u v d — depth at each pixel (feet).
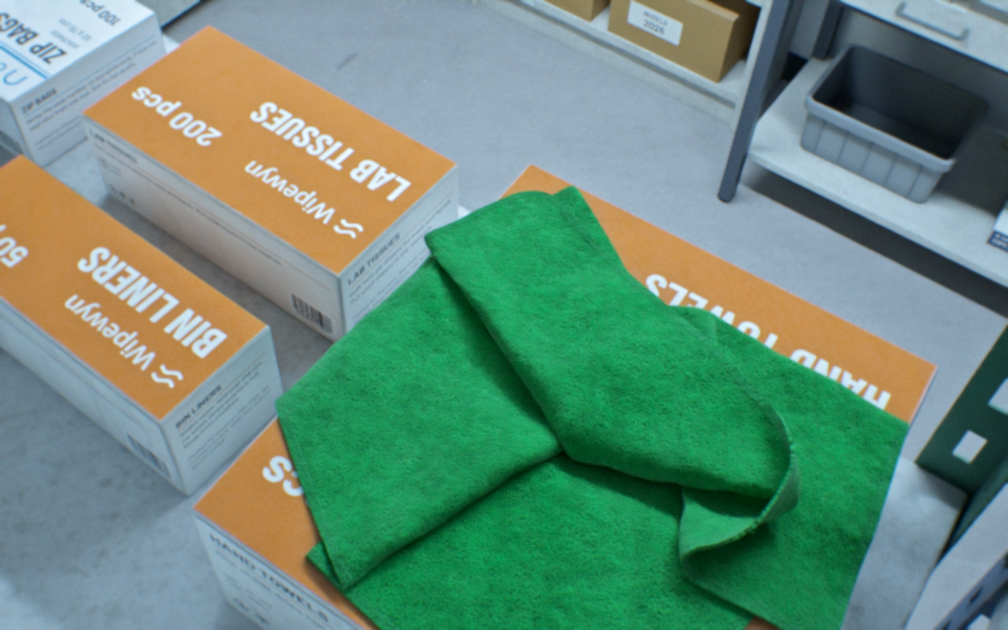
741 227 9.511
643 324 1.691
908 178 8.865
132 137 2.109
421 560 1.476
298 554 1.480
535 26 11.038
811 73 9.999
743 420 1.588
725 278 1.821
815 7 10.053
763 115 10.440
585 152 10.017
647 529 1.518
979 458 1.897
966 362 8.695
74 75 2.302
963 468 1.938
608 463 1.561
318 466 1.559
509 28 11.107
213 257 2.194
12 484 1.888
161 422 1.699
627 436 1.562
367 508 1.508
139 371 1.752
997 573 1.982
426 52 10.813
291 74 2.244
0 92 2.220
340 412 1.615
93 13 2.392
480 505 1.531
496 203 1.882
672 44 10.081
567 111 10.357
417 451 1.571
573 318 1.708
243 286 2.183
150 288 1.859
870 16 7.642
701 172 9.918
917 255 9.393
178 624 1.746
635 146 10.095
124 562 1.807
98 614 1.750
